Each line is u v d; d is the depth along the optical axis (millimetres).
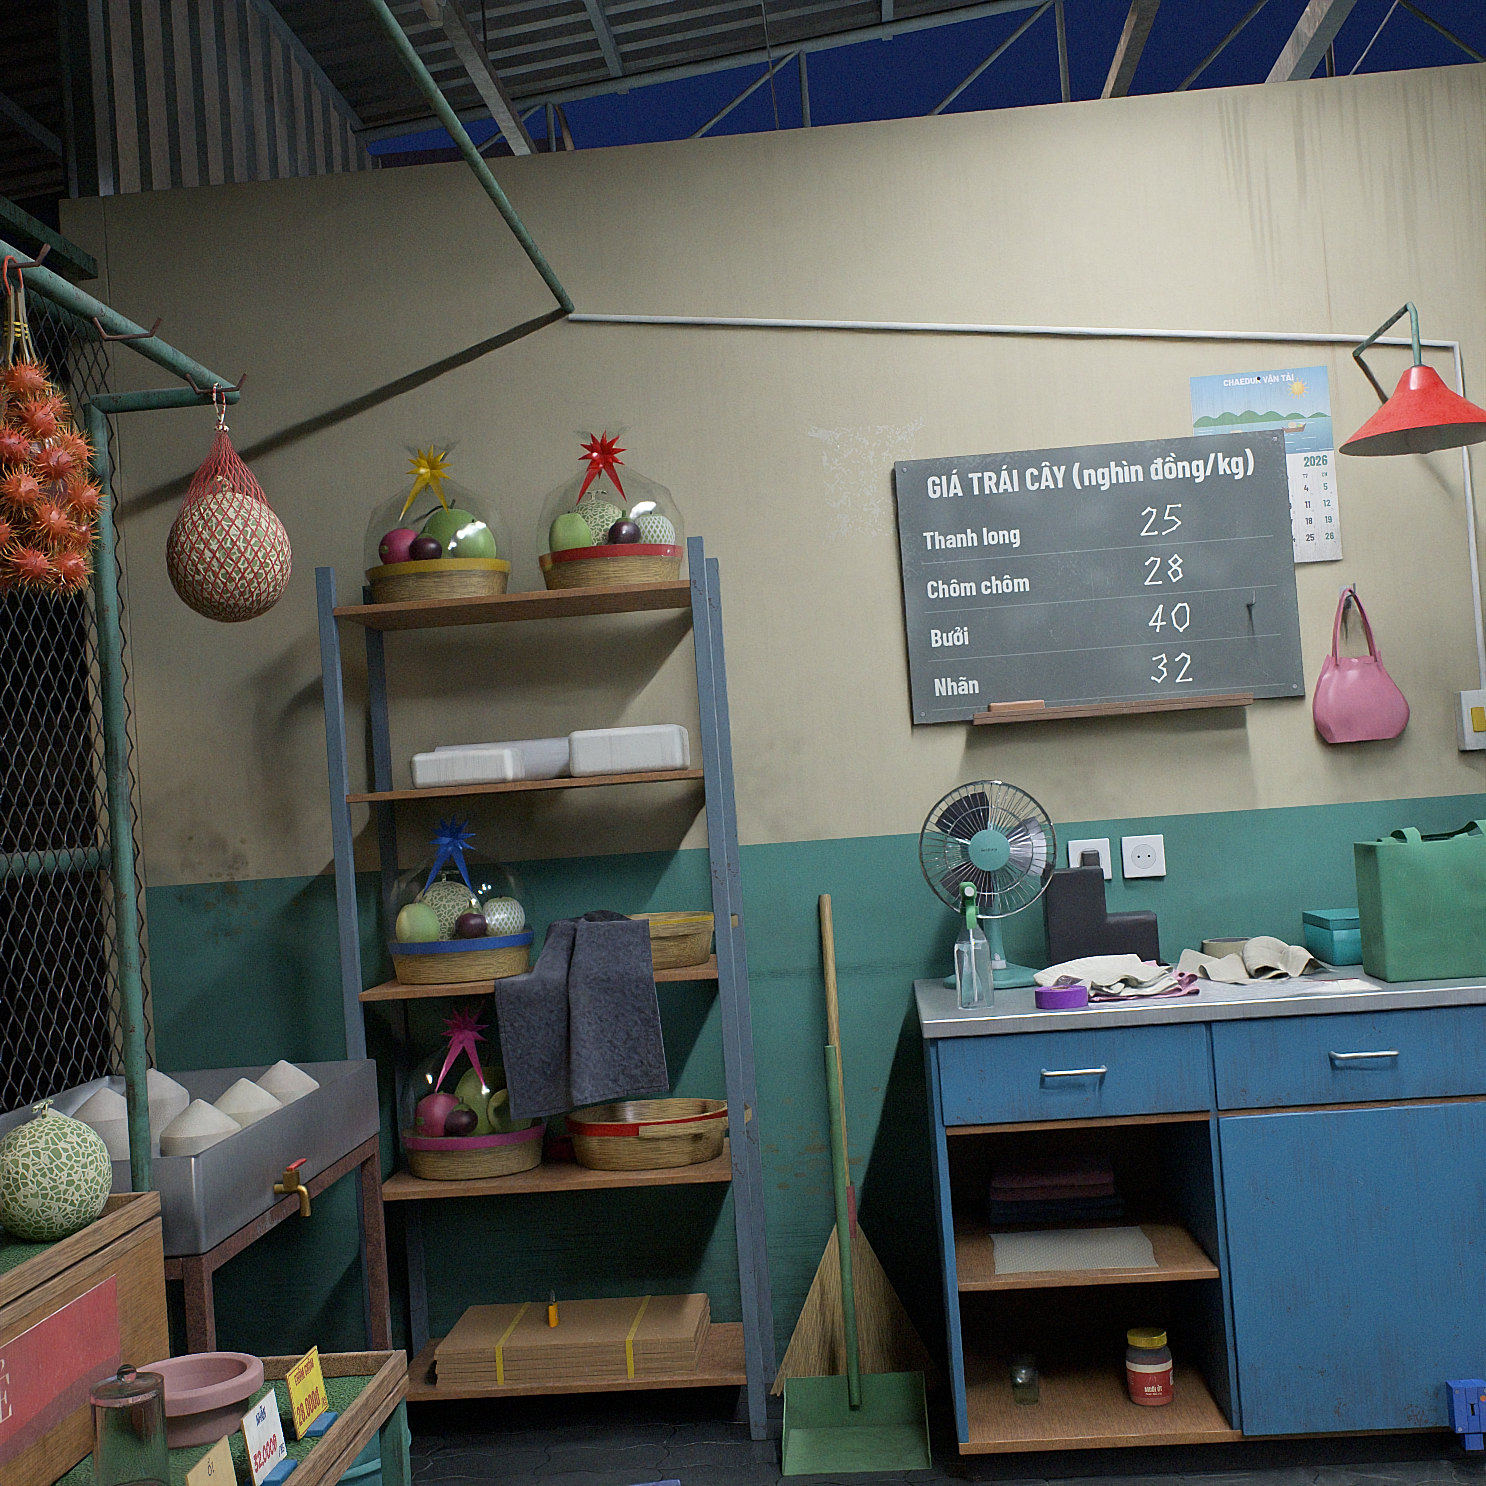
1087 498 3723
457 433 3838
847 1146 3747
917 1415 3387
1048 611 3724
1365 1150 3010
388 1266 3807
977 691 3730
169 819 3862
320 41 7553
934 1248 3730
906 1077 3741
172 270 3888
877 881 3755
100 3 3995
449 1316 3795
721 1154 3560
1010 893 3465
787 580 3783
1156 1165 3663
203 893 3852
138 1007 2353
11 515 1639
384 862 3767
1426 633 3691
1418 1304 2998
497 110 4003
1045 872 3533
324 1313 3814
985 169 3774
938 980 3668
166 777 3864
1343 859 3691
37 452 1632
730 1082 3388
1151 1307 3657
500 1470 3310
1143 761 3724
